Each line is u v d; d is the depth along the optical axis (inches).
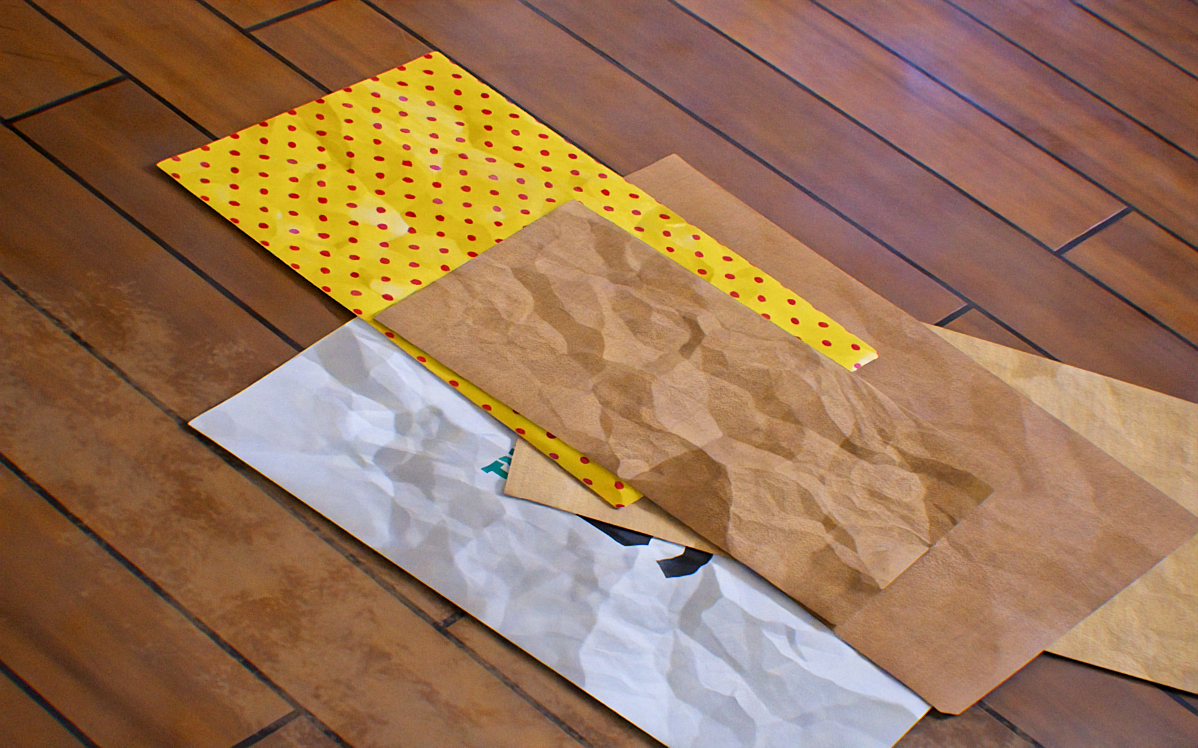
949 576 49.17
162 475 46.50
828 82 60.75
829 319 53.93
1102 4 66.43
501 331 51.18
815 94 60.26
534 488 48.32
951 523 50.17
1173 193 60.83
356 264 51.82
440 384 49.89
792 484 49.94
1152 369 55.67
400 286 51.57
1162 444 53.77
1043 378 54.41
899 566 48.94
